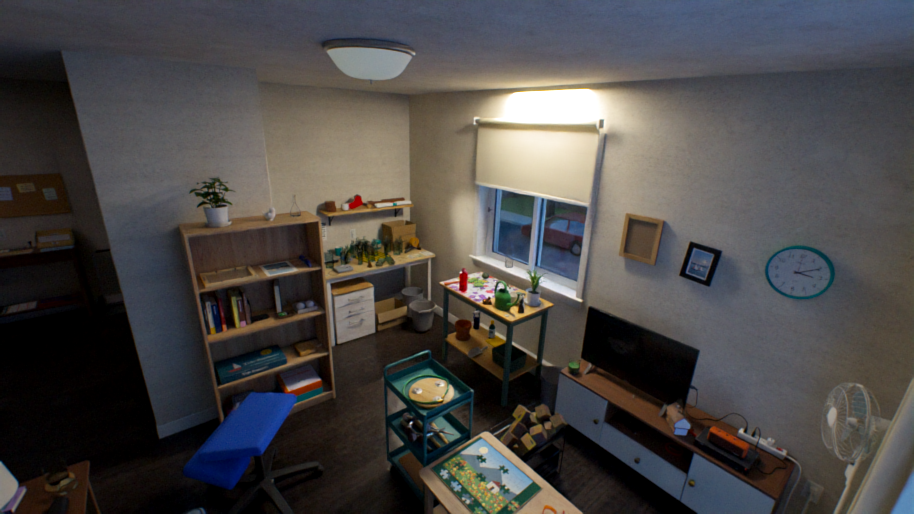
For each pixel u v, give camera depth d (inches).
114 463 99.43
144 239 94.28
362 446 108.03
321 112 151.36
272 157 144.80
